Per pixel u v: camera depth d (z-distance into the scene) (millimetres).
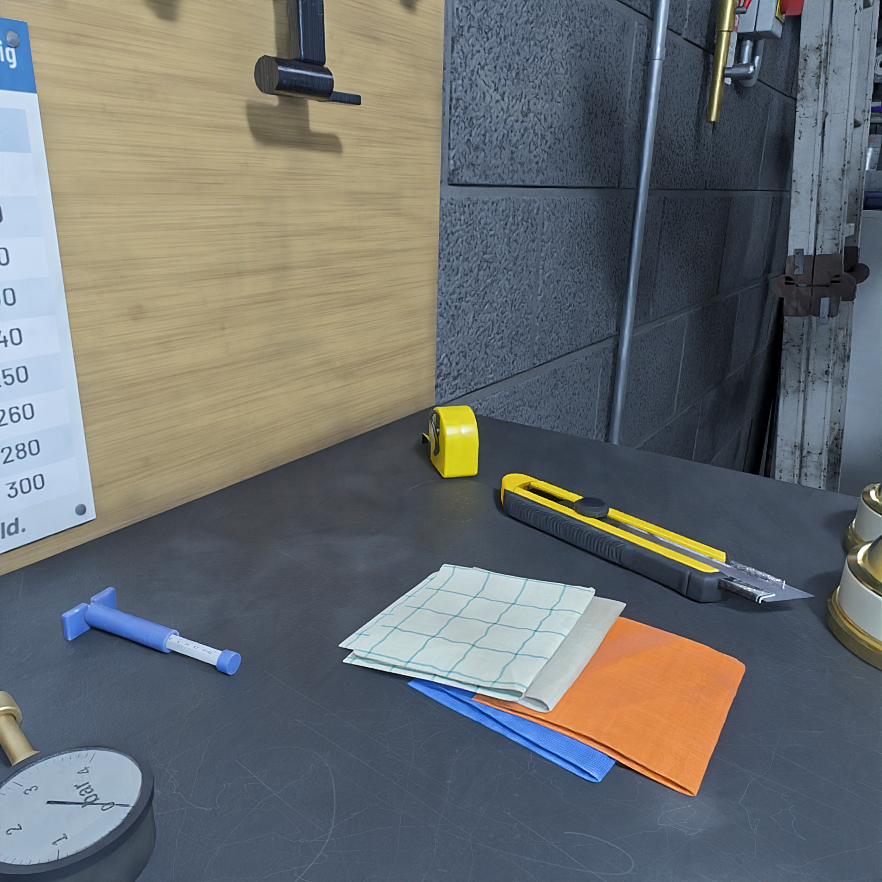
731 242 1726
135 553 446
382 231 634
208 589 410
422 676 331
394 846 256
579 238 1022
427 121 654
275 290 546
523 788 282
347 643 363
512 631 353
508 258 870
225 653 340
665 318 1434
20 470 413
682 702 321
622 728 303
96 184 418
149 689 329
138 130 432
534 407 1011
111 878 228
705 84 1331
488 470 591
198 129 465
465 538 477
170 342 480
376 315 651
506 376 927
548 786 283
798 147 1772
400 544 467
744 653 368
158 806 269
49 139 392
